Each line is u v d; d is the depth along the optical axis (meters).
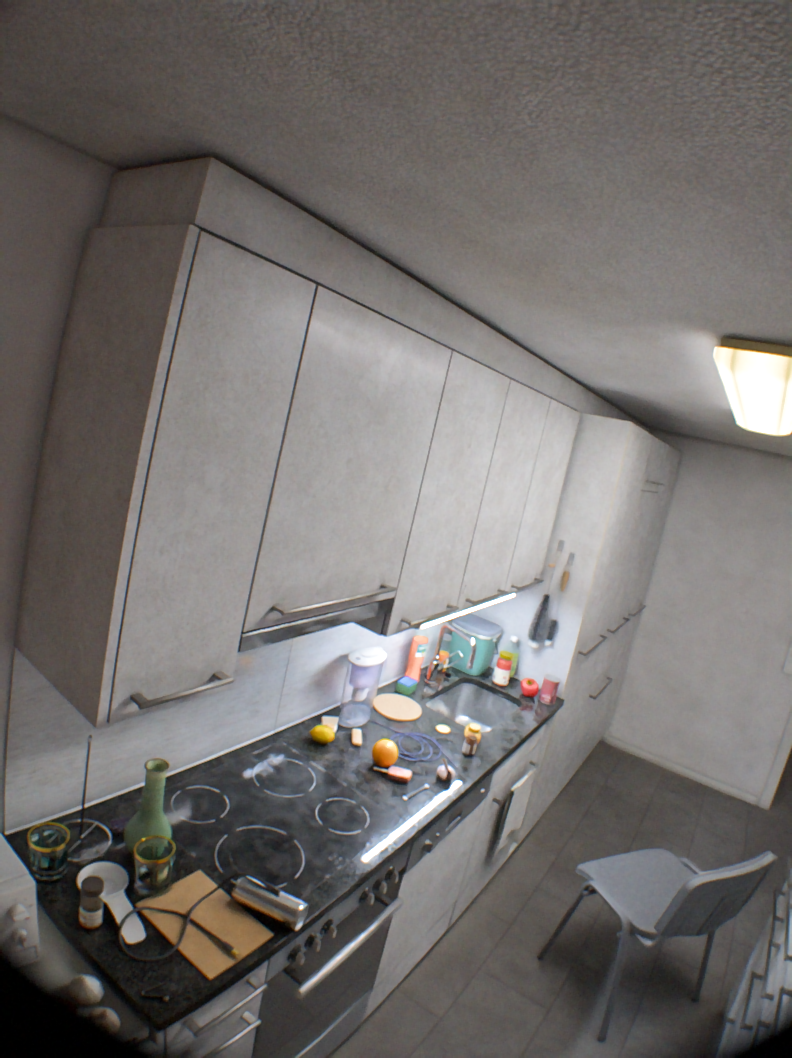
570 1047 1.689
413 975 1.916
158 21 0.543
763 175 0.595
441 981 1.913
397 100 0.630
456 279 1.354
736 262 0.854
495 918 2.285
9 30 0.575
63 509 0.995
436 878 1.794
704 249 0.839
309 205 1.061
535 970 2.038
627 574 3.301
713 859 2.947
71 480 0.986
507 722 2.270
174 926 1.017
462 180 0.809
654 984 2.031
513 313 1.567
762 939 1.816
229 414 1.011
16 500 1.036
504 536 2.216
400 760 1.840
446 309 1.556
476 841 2.061
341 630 2.025
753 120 0.505
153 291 0.896
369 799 1.603
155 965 0.917
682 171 0.636
